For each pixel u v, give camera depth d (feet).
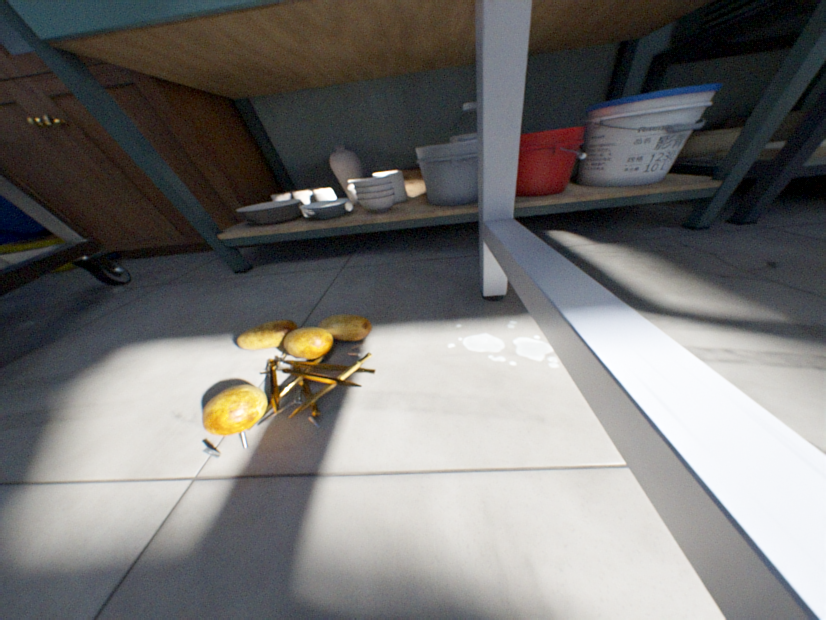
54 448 1.040
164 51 1.669
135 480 0.892
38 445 1.061
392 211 2.451
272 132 3.433
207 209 3.072
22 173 2.768
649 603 0.540
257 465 0.888
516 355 1.211
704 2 1.937
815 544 0.210
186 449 0.971
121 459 0.964
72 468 0.954
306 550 0.676
